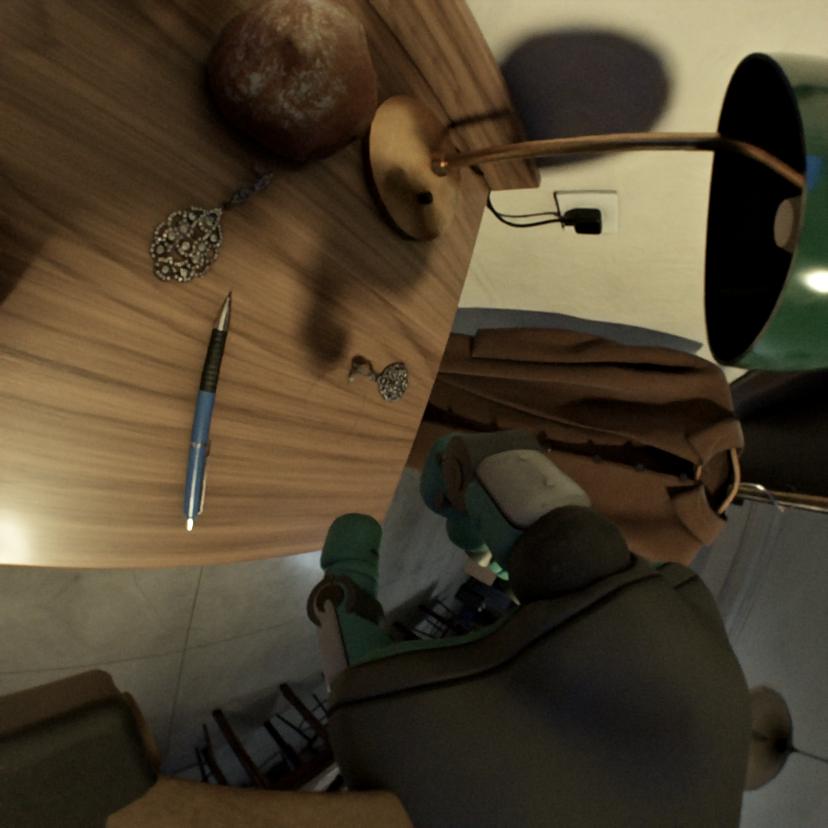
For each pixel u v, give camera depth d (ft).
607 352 1.869
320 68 0.357
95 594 2.625
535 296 2.218
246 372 0.591
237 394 0.585
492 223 1.599
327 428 0.780
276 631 5.165
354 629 0.274
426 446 2.571
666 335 1.780
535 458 0.230
